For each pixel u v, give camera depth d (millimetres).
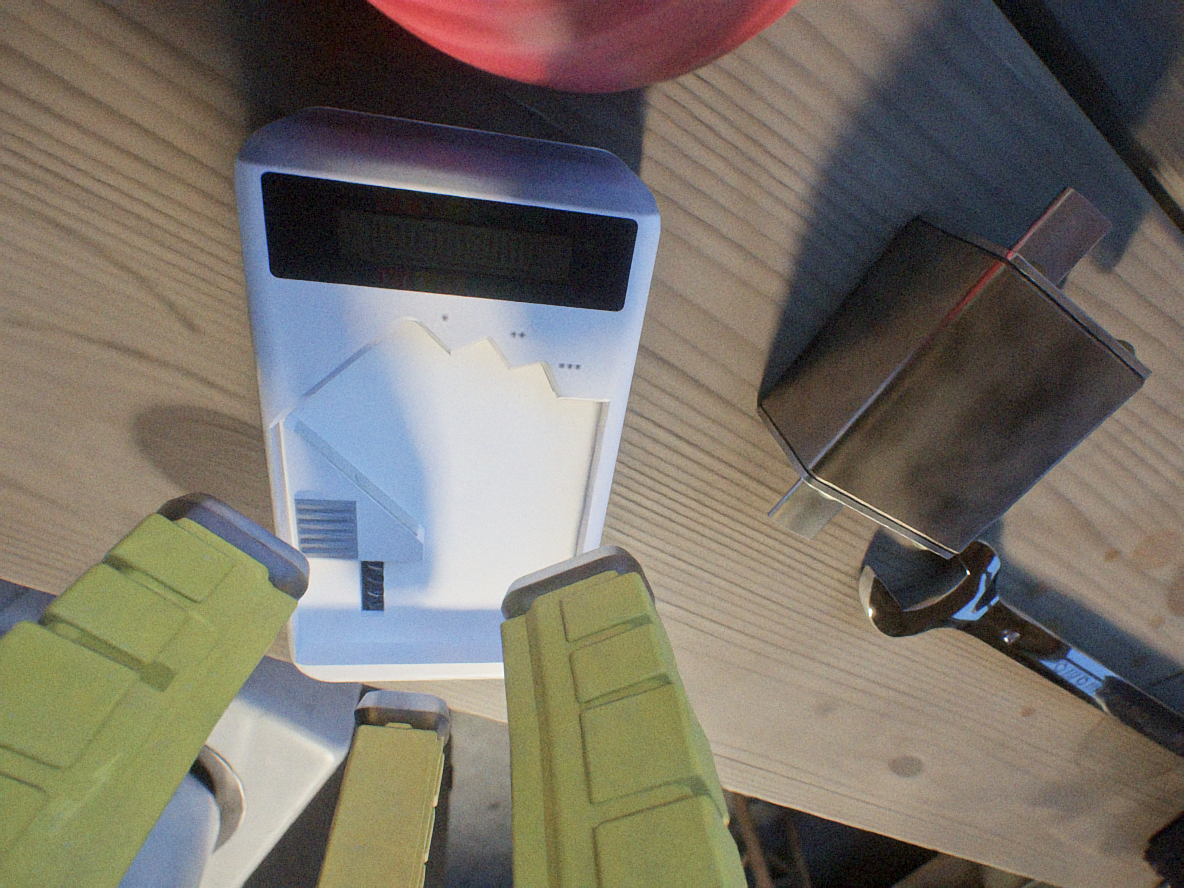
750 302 134
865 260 133
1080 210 116
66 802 66
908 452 123
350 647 142
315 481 116
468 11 55
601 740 80
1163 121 127
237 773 345
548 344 107
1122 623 212
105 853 66
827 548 174
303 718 339
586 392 113
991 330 112
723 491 159
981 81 118
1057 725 239
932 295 116
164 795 72
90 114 101
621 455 149
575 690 86
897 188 126
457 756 1568
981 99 120
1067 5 114
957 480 128
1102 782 268
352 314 100
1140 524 188
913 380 115
